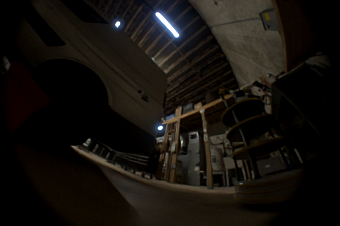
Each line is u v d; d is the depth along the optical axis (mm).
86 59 781
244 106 754
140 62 1669
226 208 302
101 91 1082
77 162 583
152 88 1494
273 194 160
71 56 647
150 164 2268
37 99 217
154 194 603
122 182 708
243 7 691
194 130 4365
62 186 149
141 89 1255
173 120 4236
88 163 833
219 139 3084
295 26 184
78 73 679
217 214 244
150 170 2176
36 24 335
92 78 1046
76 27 772
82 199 155
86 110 625
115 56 1171
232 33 1476
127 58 1395
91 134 1427
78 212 89
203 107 3373
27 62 336
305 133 286
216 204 404
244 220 133
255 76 1584
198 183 1992
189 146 3278
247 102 715
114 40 1358
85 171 483
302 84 317
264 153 518
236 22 1048
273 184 195
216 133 3365
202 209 333
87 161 917
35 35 346
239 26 1081
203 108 3337
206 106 3287
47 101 288
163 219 207
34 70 383
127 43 1682
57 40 533
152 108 1245
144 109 1125
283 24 216
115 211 180
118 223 121
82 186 244
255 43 971
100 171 763
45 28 422
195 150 2963
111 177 729
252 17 682
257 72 1404
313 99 310
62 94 519
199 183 1975
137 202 336
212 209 319
